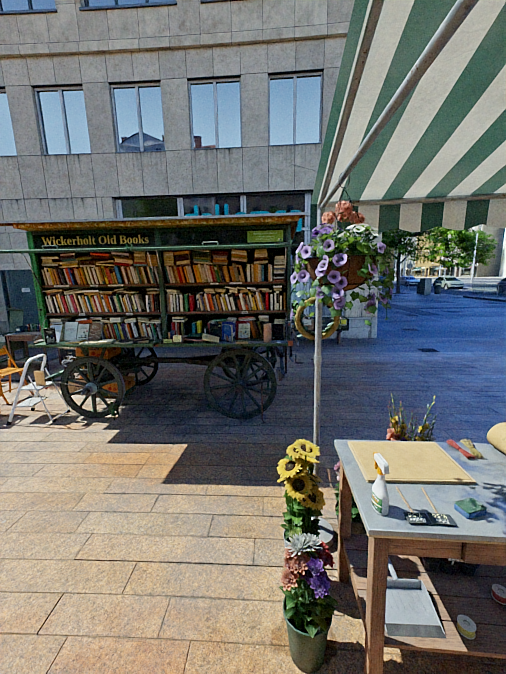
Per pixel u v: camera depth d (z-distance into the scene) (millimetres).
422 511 1319
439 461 1629
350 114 1231
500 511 1318
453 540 1216
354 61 1058
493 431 1739
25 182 9115
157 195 8964
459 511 1307
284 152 8504
